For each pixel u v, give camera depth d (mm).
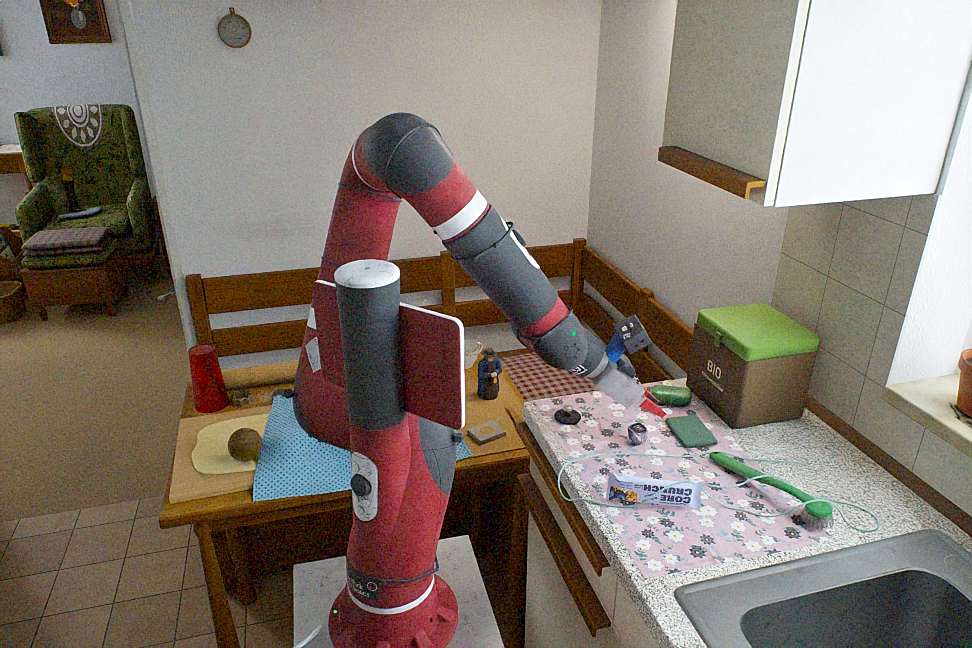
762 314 1497
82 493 2669
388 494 986
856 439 1391
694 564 1105
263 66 2088
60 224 4281
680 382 1616
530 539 1685
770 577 1078
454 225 1000
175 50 2011
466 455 1639
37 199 4340
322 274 1126
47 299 3988
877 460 1339
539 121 2383
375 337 890
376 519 998
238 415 1776
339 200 1123
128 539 2445
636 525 1185
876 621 1121
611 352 1304
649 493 1211
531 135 2396
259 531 2171
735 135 1139
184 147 2122
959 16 1044
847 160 1096
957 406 1238
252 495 1520
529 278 1053
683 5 1240
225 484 1529
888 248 1271
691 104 1252
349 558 1057
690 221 1912
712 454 1342
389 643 1074
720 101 1168
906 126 1100
